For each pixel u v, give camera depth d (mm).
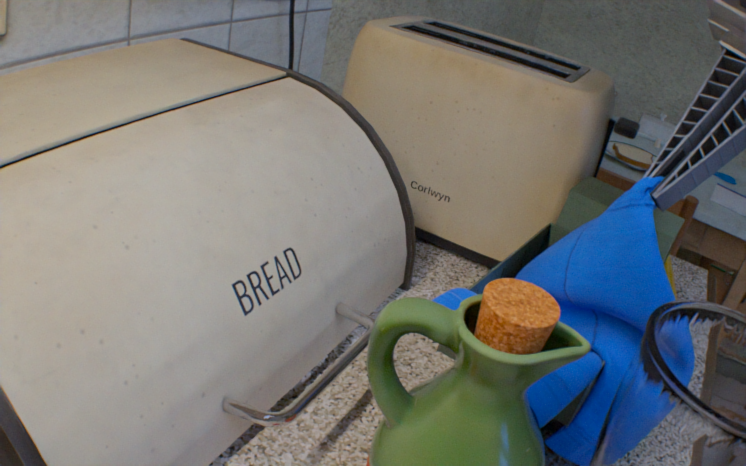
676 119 1801
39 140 320
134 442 272
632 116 1871
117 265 288
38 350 241
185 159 357
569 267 357
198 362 310
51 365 243
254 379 350
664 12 1695
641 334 354
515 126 518
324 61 870
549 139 511
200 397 311
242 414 322
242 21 677
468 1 1279
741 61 299
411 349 466
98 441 254
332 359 441
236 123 409
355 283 442
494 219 559
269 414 319
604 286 333
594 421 339
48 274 260
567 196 534
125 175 324
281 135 424
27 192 283
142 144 351
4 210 268
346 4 858
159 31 572
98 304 272
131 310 283
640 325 332
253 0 678
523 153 523
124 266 290
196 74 463
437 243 597
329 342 427
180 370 300
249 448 357
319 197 417
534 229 549
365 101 582
